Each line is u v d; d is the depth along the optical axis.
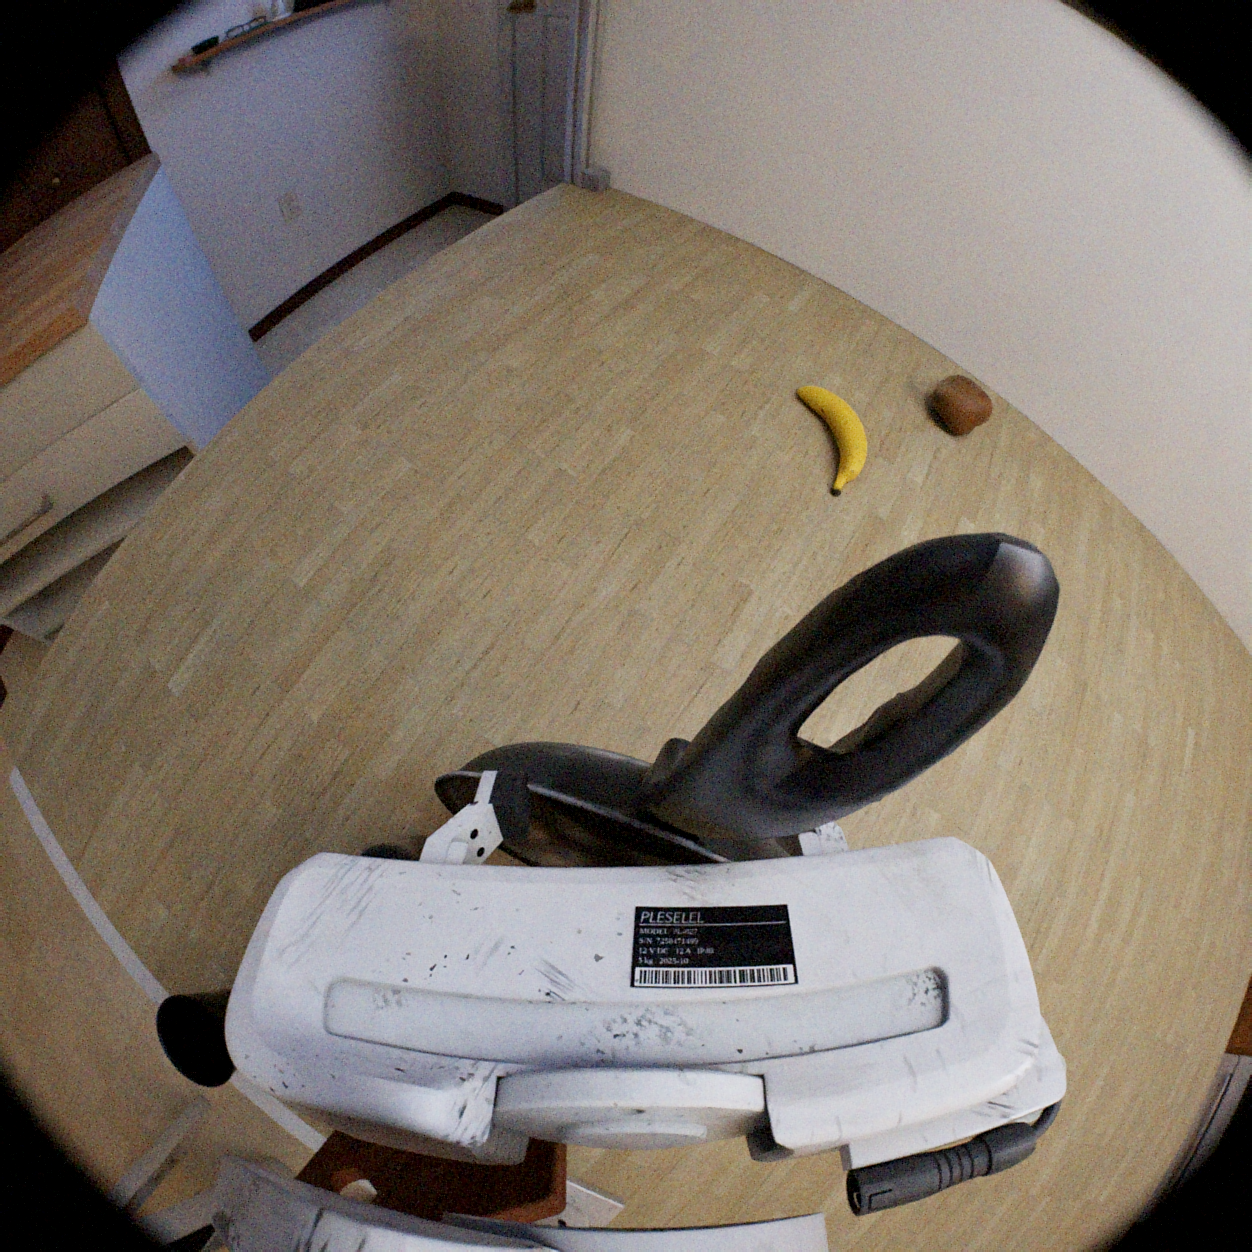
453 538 0.533
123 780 0.407
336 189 1.333
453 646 0.498
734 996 0.100
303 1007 0.091
